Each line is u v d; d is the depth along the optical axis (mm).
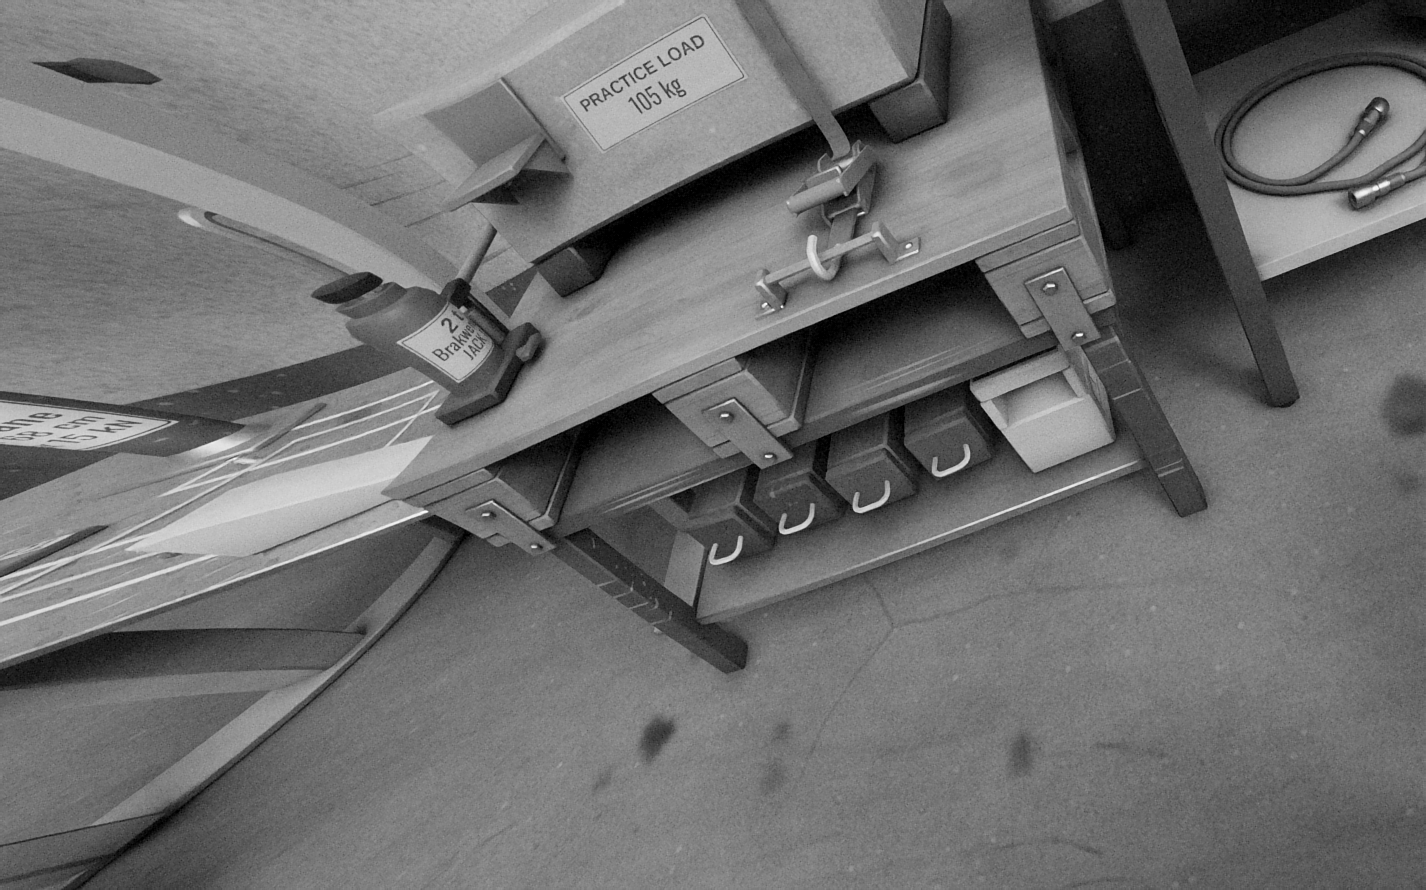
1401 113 1101
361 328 763
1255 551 997
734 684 1109
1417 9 1193
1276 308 1285
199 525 985
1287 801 782
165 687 1365
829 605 1161
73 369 1440
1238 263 954
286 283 1375
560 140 832
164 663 1348
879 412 839
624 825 993
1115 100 1444
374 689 1364
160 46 1157
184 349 1435
